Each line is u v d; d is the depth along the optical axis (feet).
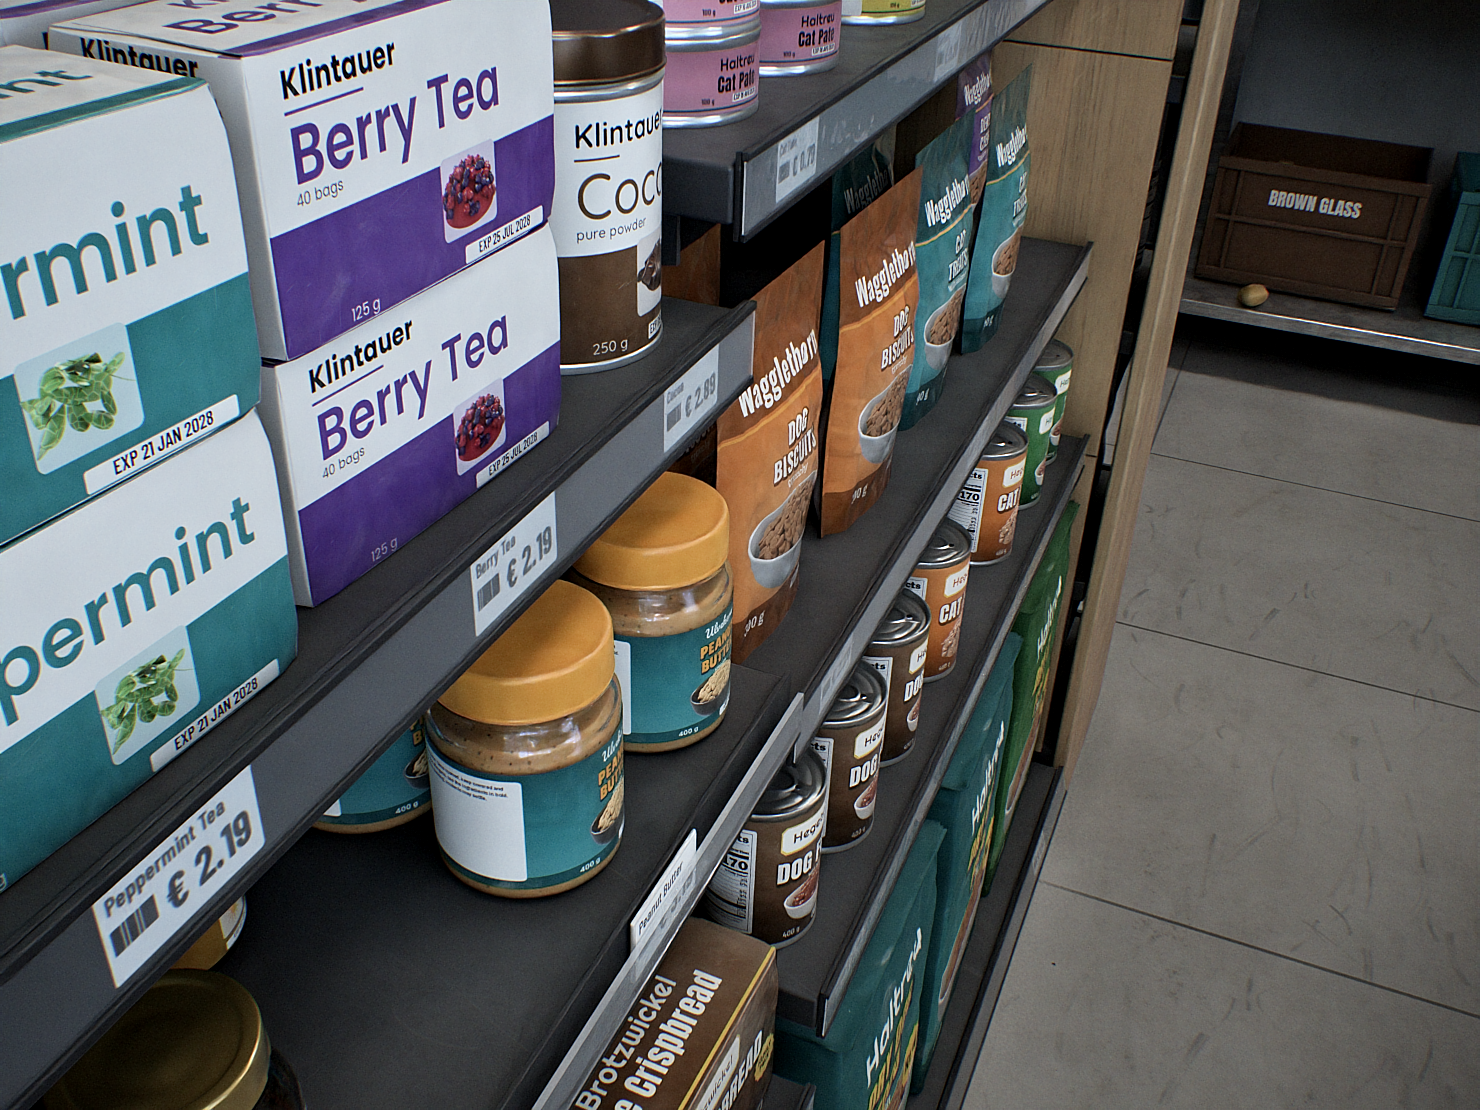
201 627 1.129
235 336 1.075
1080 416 4.773
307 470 1.263
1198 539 7.859
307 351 1.209
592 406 1.721
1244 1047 4.917
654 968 1.897
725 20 2.015
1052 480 4.479
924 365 3.253
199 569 1.110
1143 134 4.253
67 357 0.939
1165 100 4.195
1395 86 10.040
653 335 1.862
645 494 2.057
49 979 0.989
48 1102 1.216
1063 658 6.066
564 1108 1.706
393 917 1.831
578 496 1.607
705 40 2.011
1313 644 7.027
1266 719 6.498
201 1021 1.299
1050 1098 4.711
